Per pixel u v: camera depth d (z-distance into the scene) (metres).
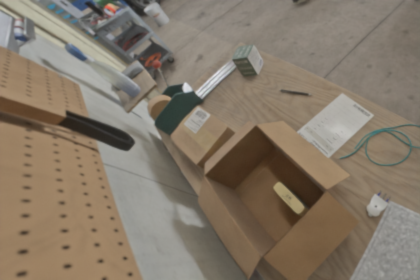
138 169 0.522
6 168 0.217
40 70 0.451
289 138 0.526
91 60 0.675
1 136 0.245
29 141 0.265
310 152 0.505
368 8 2.434
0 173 0.208
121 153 0.514
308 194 0.558
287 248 0.381
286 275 0.370
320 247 0.389
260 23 2.779
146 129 0.848
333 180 0.442
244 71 0.823
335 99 0.690
